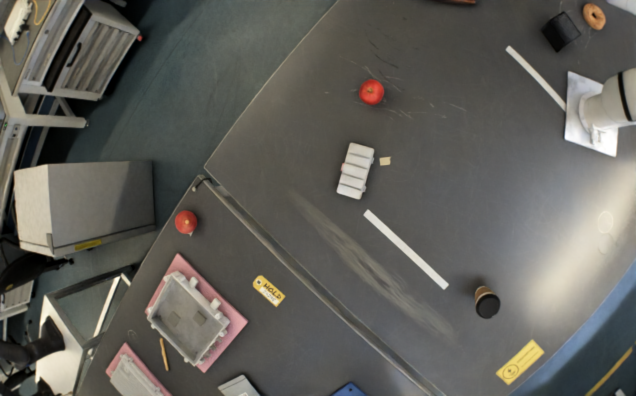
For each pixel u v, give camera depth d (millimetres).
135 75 2123
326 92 929
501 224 836
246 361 1092
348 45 898
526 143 794
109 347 1310
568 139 746
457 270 881
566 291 790
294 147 970
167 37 2022
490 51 792
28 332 2904
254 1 1833
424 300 913
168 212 2132
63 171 1416
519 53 768
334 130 935
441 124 856
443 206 876
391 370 958
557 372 1545
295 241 997
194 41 1967
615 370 1403
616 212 721
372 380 977
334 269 974
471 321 880
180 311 1114
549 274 804
